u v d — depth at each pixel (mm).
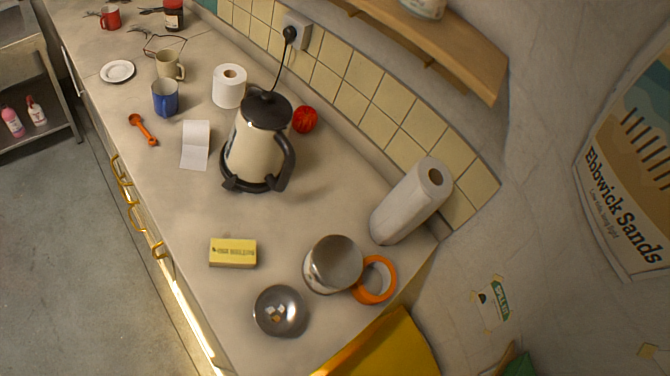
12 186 1928
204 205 713
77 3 1629
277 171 680
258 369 431
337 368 533
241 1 1003
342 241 504
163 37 1250
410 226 444
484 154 337
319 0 690
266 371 424
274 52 945
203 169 785
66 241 1605
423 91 479
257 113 605
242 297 543
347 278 450
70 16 1530
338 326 442
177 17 1207
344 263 472
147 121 940
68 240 1608
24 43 1468
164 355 1116
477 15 298
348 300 473
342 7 610
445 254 452
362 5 405
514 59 228
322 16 702
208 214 694
